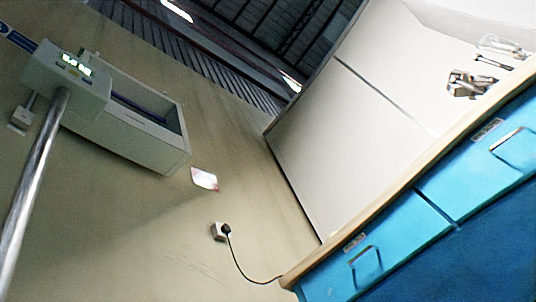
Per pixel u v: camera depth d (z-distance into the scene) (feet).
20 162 3.524
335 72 7.803
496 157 2.450
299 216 5.765
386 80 6.026
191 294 2.898
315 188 6.080
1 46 5.505
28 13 7.348
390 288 2.657
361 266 2.818
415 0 4.696
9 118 4.099
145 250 3.251
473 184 2.478
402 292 2.674
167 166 4.691
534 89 2.491
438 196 2.620
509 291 2.658
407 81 5.473
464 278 2.611
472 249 2.500
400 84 5.604
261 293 3.367
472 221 2.410
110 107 4.588
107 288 2.521
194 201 4.687
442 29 4.773
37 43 6.423
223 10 32.854
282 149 7.925
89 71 3.011
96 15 10.153
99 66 5.792
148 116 6.069
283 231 4.971
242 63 19.570
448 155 2.720
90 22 9.306
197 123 7.507
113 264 2.839
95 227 3.235
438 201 2.601
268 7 33.942
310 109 7.900
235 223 4.601
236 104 10.514
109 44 8.718
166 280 2.939
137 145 4.573
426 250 2.535
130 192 4.156
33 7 7.806
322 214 5.455
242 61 20.154
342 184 5.513
